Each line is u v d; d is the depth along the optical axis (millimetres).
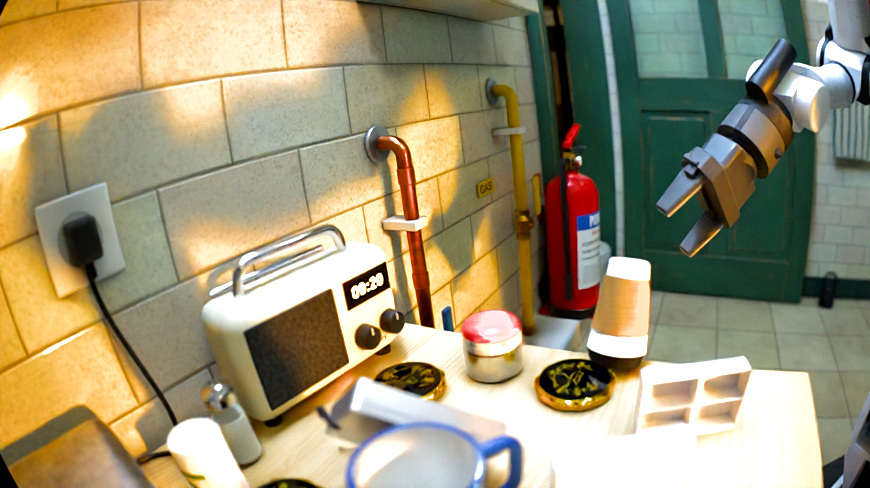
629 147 2052
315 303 429
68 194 290
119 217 342
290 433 398
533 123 1187
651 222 2107
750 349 1514
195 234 421
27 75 229
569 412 391
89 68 290
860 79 427
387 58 668
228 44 429
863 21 378
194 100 404
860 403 958
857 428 386
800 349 1396
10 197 232
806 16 1362
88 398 300
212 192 437
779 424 292
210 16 401
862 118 1305
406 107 719
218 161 440
